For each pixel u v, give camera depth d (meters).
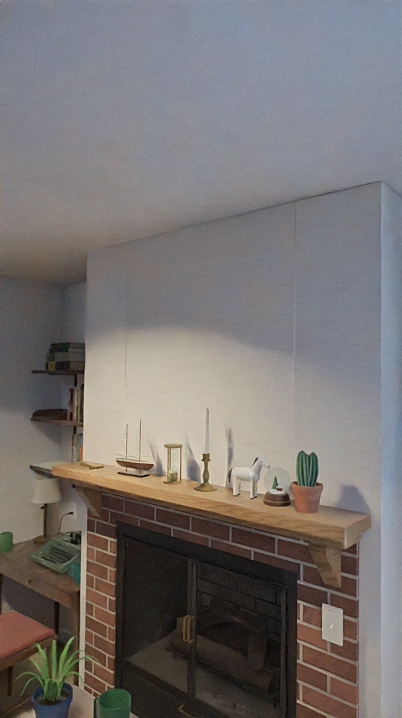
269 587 1.771
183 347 2.099
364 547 1.583
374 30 0.904
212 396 1.992
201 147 1.374
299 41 0.936
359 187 1.630
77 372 2.985
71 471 2.235
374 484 1.569
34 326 3.356
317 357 1.706
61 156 1.441
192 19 0.881
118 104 1.161
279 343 1.803
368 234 1.606
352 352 1.628
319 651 1.645
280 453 1.787
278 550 1.755
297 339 1.757
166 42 0.943
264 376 1.840
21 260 2.768
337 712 1.600
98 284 2.472
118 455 2.338
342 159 1.440
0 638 2.550
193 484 1.964
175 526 2.067
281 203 1.811
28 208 1.897
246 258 1.908
